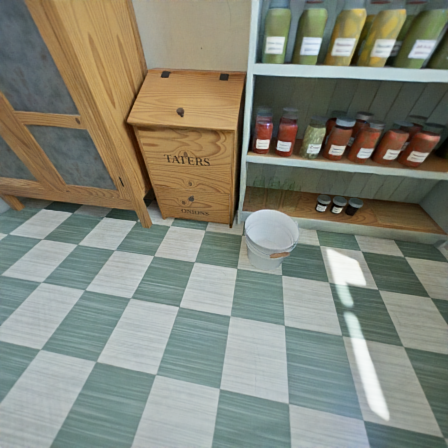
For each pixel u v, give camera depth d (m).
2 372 0.641
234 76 0.831
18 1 0.529
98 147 0.806
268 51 0.637
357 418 0.578
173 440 0.539
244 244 1.070
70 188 1.013
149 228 1.147
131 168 0.919
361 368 0.668
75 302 0.816
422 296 0.866
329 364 0.674
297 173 1.212
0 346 0.695
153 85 0.839
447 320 0.792
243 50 0.853
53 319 0.765
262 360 0.679
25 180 1.027
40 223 1.160
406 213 1.123
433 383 0.642
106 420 0.565
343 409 0.591
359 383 0.638
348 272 0.951
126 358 0.676
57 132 0.798
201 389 0.619
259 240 1.079
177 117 0.765
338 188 1.239
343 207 1.178
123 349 0.695
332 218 1.101
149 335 0.730
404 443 0.543
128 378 0.636
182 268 0.949
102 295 0.841
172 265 0.960
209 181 0.944
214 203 1.037
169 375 0.644
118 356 0.679
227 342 0.718
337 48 0.608
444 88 0.825
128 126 0.863
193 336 0.730
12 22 0.563
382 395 0.617
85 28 0.609
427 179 1.107
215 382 0.633
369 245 1.083
